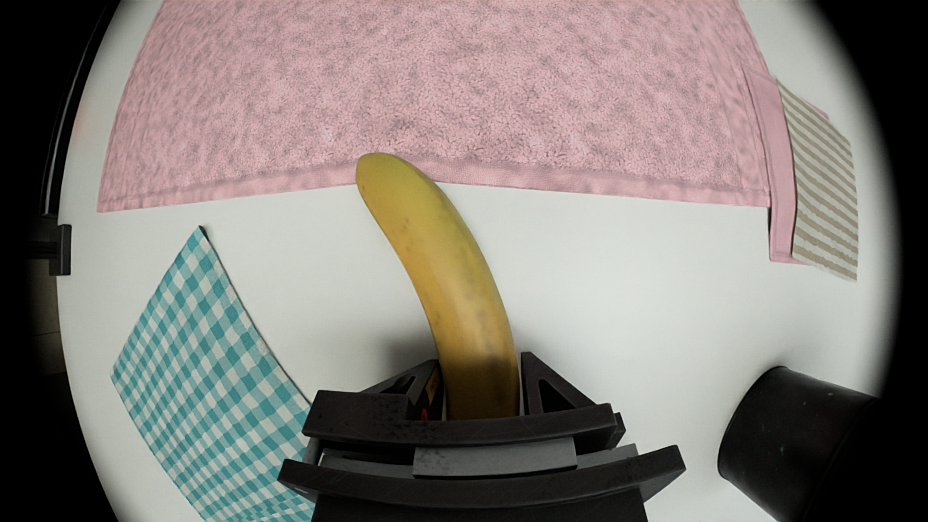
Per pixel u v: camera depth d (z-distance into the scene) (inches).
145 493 5.51
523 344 5.29
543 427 2.51
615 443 3.26
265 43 5.37
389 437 2.62
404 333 5.34
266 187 5.28
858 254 4.98
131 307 5.56
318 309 5.39
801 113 5.05
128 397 5.20
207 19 5.48
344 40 5.30
